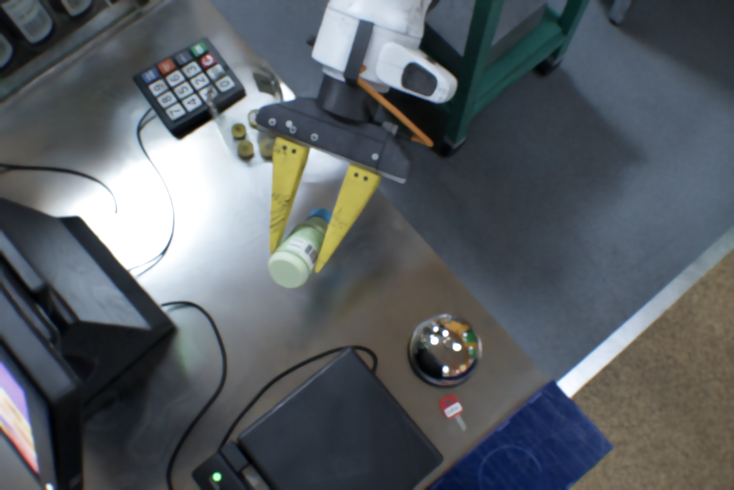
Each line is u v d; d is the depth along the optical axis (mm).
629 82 1975
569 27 1749
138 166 945
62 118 967
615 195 1882
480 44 1390
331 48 646
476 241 1850
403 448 705
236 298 893
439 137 1934
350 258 906
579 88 1971
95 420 853
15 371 507
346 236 914
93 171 944
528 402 834
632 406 1727
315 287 896
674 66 1988
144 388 863
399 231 915
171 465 834
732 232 1848
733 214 1863
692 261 1828
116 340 778
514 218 1867
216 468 702
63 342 685
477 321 881
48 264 725
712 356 1759
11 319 524
